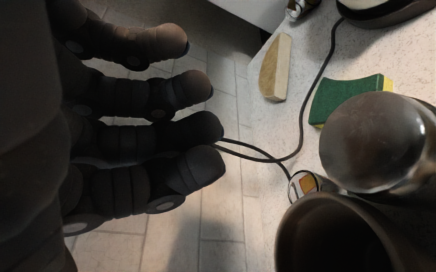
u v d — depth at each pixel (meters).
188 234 0.327
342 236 0.227
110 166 0.115
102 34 0.116
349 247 0.230
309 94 0.364
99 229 0.281
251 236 0.372
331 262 0.223
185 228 0.329
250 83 0.571
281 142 0.404
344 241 0.229
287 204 0.352
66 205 0.079
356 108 0.172
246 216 0.386
